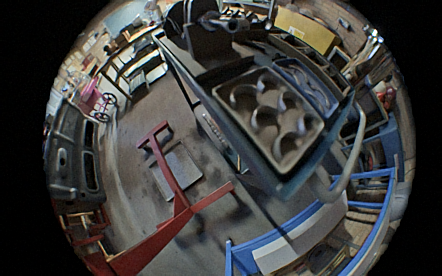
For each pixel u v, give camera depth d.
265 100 0.168
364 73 0.158
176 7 0.088
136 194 0.822
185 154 0.933
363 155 0.714
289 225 0.596
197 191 0.858
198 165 0.914
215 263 0.665
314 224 0.489
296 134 0.134
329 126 0.162
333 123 0.163
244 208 0.825
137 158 0.919
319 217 0.513
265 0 0.528
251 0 0.532
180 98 1.093
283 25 0.634
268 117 0.159
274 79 0.170
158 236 0.274
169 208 0.809
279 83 0.178
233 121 0.160
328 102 0.171
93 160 0.158
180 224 0.456
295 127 0.156
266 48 0.224
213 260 0.676
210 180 0.883
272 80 0.174
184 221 0.508
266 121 0.158
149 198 0.822
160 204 0.814
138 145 0.796
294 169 0.142
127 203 0.784
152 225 0.748
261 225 0.781
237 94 0.170
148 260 0.150
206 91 0.175
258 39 0.241
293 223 0.589
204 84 0.180
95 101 0.665
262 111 0.157
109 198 0.768
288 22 0.556
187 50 0.193
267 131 0.153
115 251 0.505
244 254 0.534
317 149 0.142
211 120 0.850
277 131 0.154
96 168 0.159
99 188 0.143
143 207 0.792
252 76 0.180
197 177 0.883
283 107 0.147
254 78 0.181
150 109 1.067
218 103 0.168
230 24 0.100
